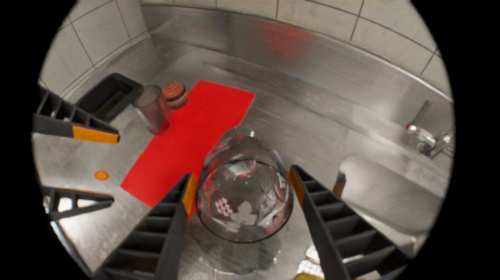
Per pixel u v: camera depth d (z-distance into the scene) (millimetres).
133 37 682
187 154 372
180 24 590
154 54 620
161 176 342
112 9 529
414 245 434
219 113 436
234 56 585
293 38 434
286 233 285
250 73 532
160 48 646
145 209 306
